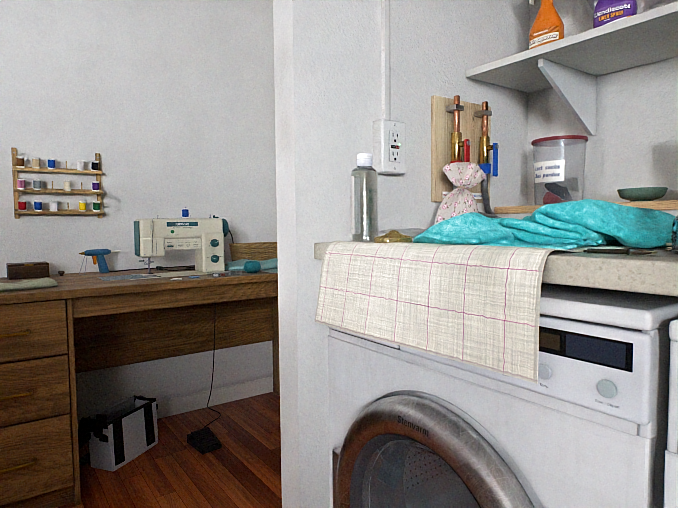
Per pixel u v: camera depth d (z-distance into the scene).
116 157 2.214
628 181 1.210
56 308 1.574
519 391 0.635
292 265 1.003
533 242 0.737
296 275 0.991
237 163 2.556
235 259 2.420
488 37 1.308
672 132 1.127
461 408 0.714
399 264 0.767
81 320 2.129
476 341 0.645
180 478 1.809
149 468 1.886
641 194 1.067
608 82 1.238
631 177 1.204
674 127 1.124
